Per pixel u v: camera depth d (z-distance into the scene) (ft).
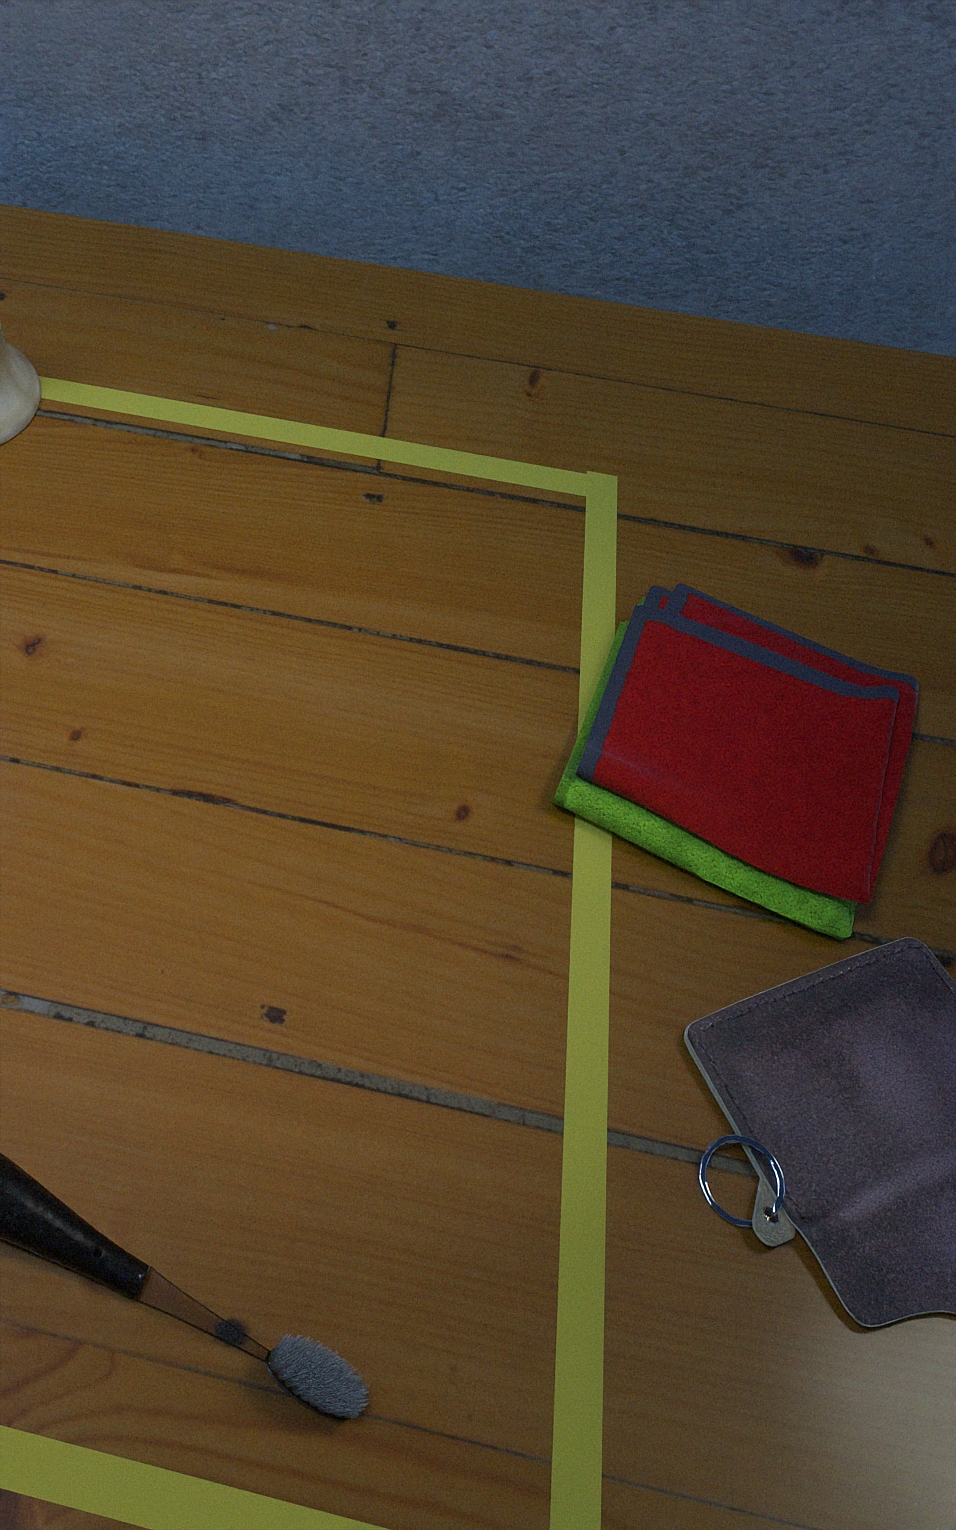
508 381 2.731
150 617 2.330
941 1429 1.610
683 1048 1.888
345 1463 1.570
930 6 2.664
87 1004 1.901
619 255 3.120
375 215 3.175
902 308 3.070
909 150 2.846
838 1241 1.719
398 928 1.987
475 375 2.739
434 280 2.924
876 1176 1.763
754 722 2.184
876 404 2.721
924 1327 1.678
